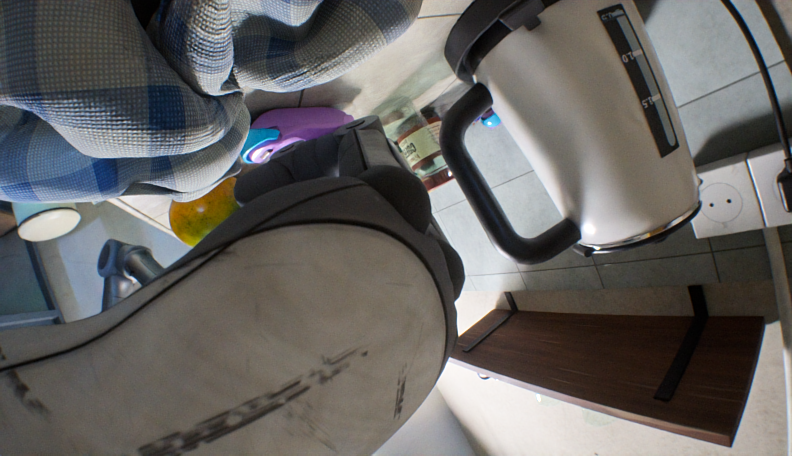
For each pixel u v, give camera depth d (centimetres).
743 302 31.7
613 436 64.0
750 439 33.3
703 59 26.2
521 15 16.6
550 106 21.5
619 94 18.6
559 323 62.1
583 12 17.8
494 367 60.0
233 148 14.7
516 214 65.6
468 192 27.6
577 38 18.4
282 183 11.1
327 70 12.4
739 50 22.5
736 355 27.8
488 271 82.6
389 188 5.7
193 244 26.2
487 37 22.3
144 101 8.2
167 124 9.1
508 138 58.6
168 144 9.5
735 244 30.4
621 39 17.7
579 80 19.4
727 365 27.6
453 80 37.0
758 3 19.2
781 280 24.9
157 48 9.1
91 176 11.8
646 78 18.1
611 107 19.1
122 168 12.3
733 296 32.8
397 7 11.5
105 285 62.4
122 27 7.2
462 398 141.7
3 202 101.0
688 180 19.3
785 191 20.4
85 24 6.3
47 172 10.5
